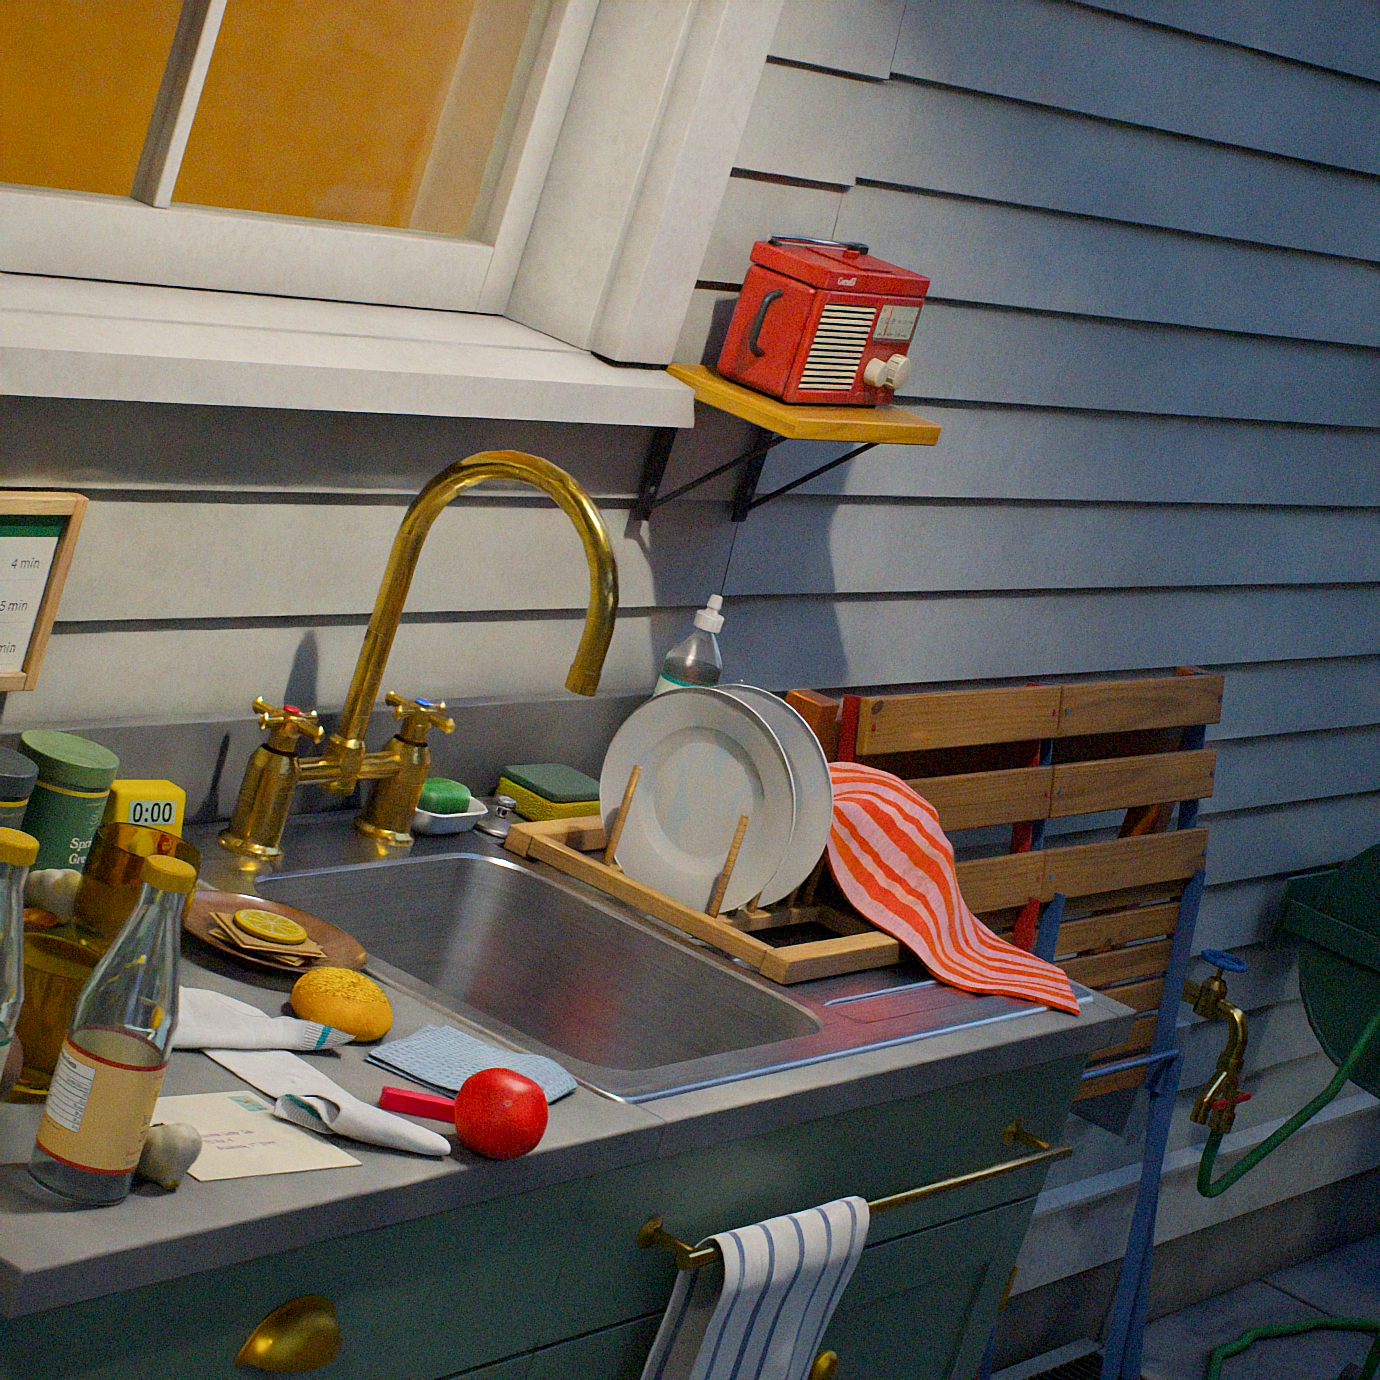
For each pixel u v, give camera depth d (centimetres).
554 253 351.8
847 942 342.9
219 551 316.8
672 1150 292.8
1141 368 444.9
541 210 352.3
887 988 341.3
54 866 295.0
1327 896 539.4
